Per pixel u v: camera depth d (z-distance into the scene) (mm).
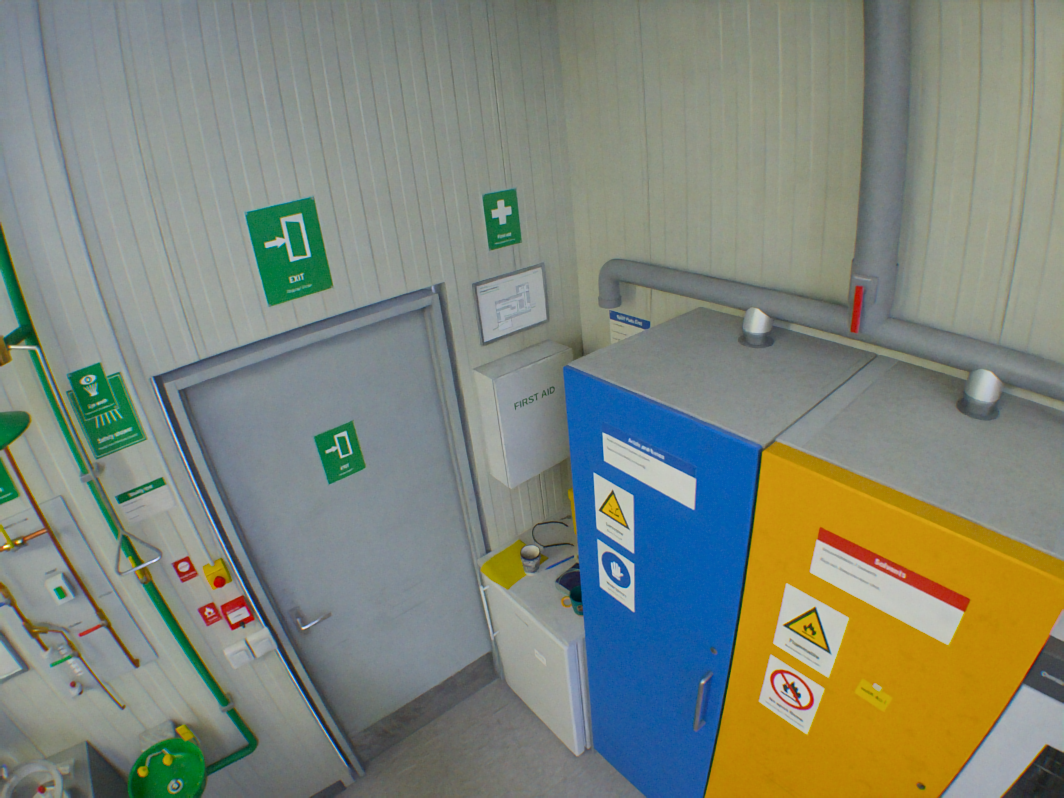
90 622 1394
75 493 1309
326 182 1537
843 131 1245
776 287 1563
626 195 1894
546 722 2452
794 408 1181
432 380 2033
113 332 1265
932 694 883
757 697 1303
